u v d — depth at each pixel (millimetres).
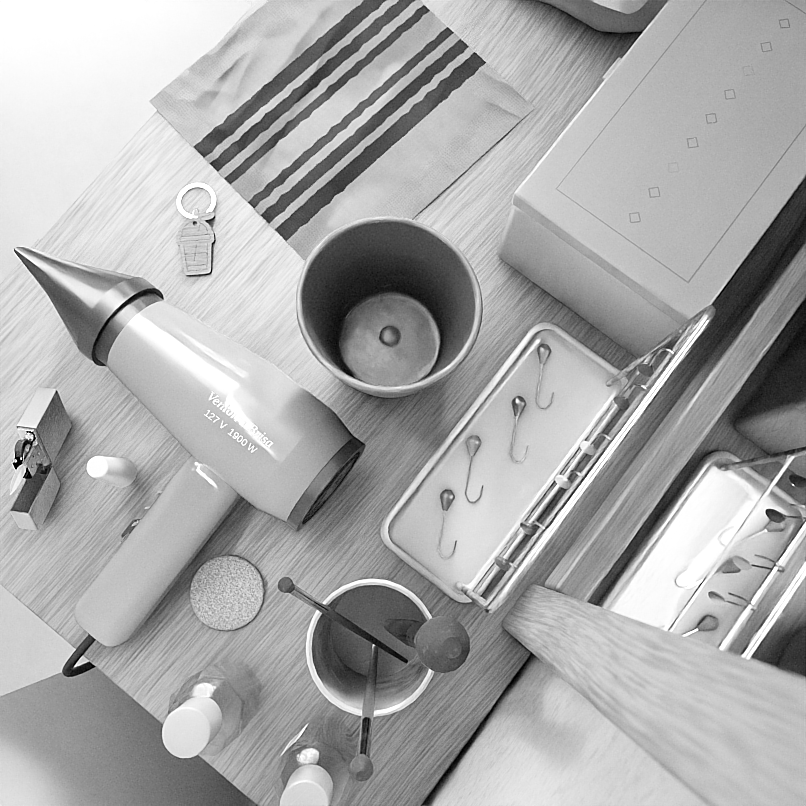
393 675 489
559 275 504
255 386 459
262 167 559
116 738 629
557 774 340
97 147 1448
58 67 1476
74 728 596
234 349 476
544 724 401
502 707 496
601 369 526
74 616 478
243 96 569
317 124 564
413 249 476
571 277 494
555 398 525
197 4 1498
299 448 449
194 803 624
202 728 394
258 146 562
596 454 358
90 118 1458
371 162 559
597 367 527
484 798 405
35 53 1481
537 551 325
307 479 449
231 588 506
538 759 374
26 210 1427
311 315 461
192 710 396
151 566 472
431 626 348
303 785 390
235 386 456
